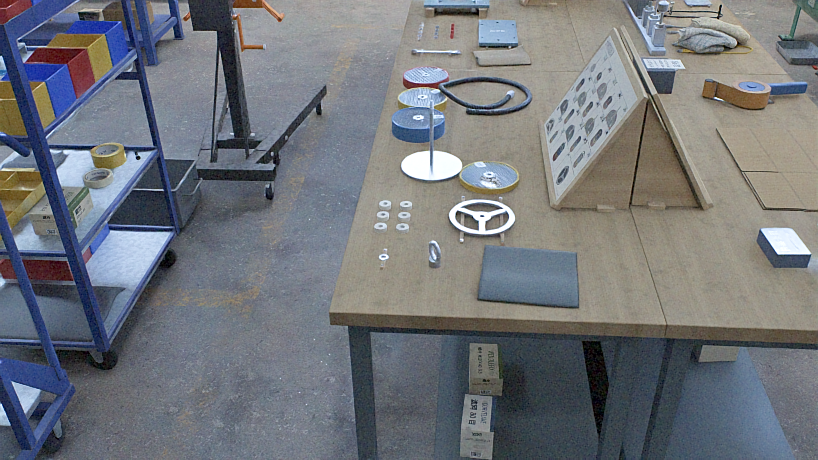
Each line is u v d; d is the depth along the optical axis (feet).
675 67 7.670
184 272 9.712
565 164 6.054
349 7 19.185
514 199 6.013
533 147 6.768
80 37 7.845
